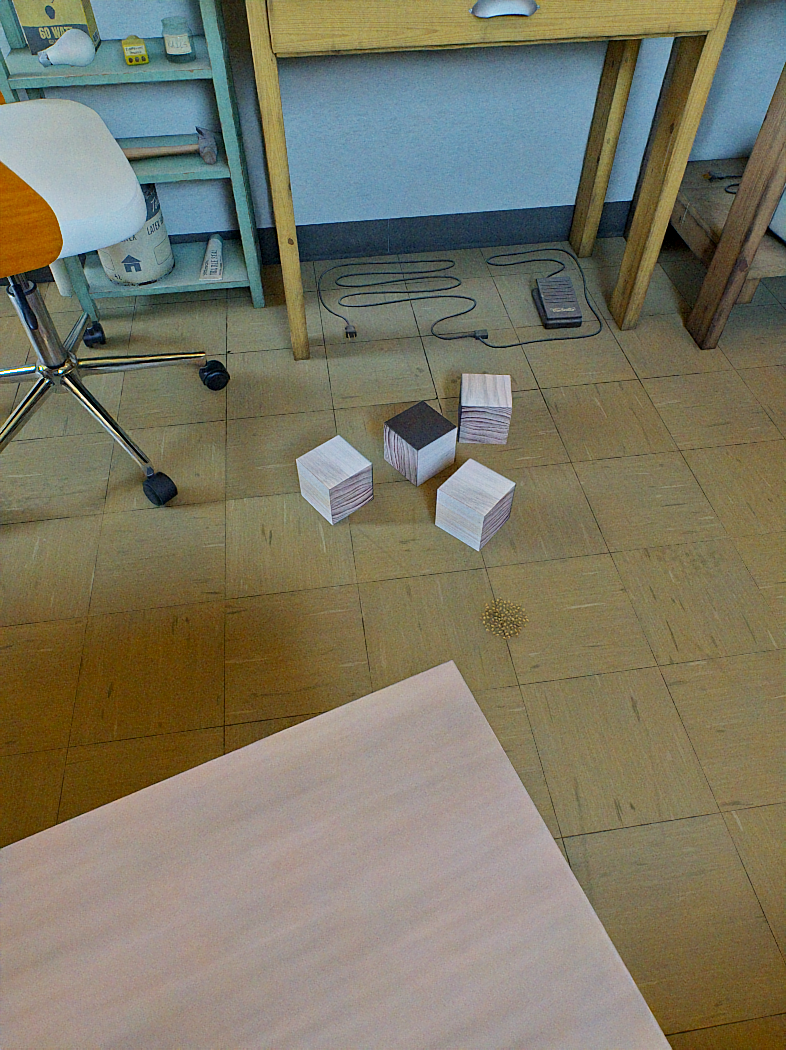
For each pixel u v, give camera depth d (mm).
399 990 419
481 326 1707
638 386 1564
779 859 944
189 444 1450
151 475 1316
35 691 1101
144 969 425
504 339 1674
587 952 431
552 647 1148
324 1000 416
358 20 1118
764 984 855
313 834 474
